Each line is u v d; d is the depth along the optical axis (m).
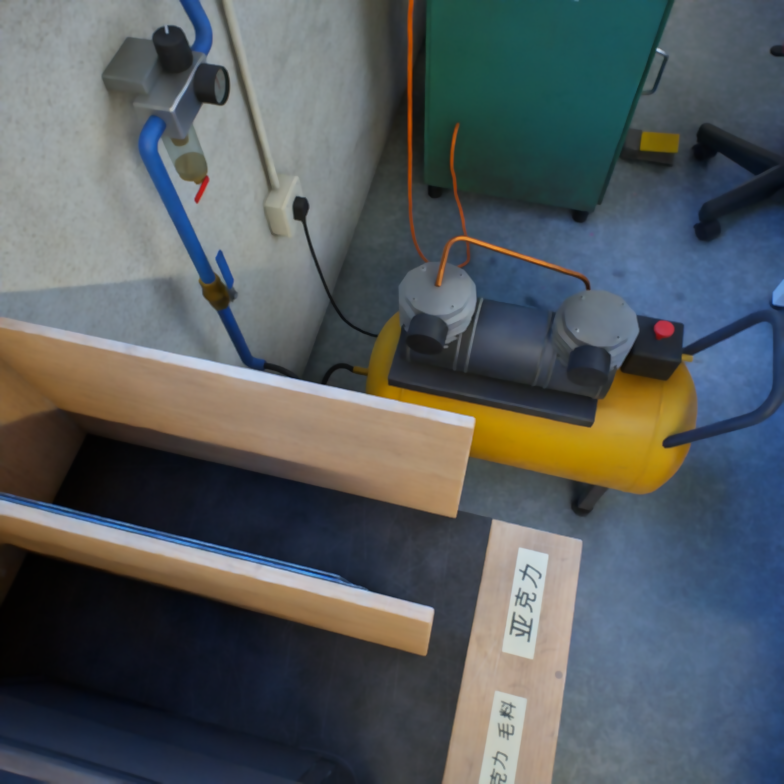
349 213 1.879
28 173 0.658
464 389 1.207
